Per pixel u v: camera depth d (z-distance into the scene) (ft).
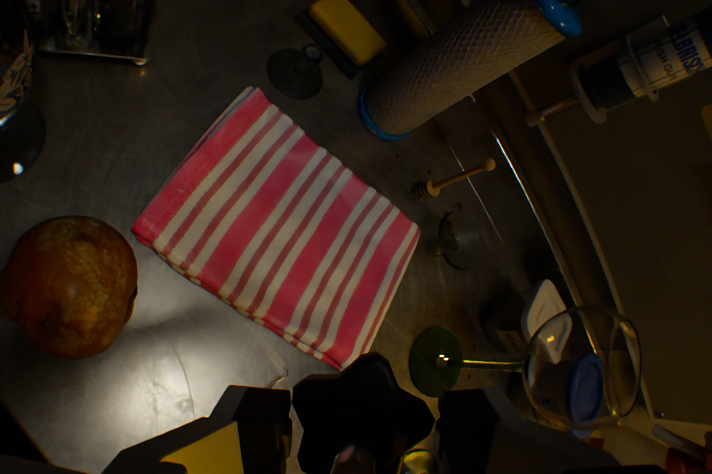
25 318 0.629
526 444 0.206
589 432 1.267
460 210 1.558
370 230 1.252
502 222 1.597
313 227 1.148
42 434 0.691
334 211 1.198
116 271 0.739
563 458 0.181
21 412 0.678
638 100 0.978
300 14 1.302
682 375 1.255
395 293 1.303
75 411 0.746
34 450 1.997
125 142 0.947
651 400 1.423
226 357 0.978
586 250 1.439
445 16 1.359
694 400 1.254
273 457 0.239
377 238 1.259
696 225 1.003
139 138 0.969
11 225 0.750
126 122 0.956
